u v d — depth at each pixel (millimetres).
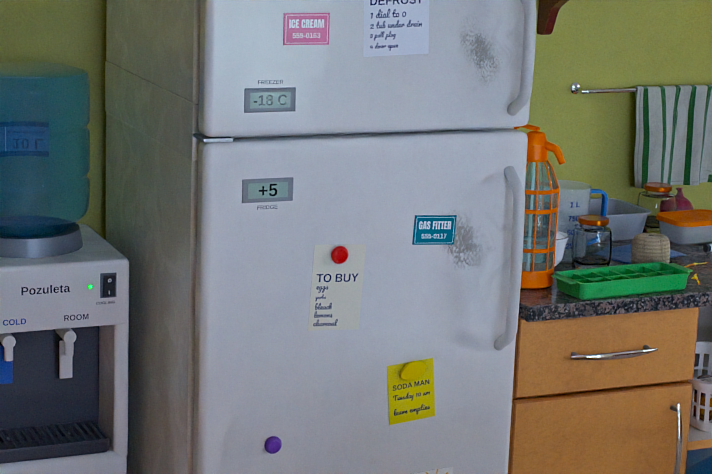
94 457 3123
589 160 3830
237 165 2802
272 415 2929
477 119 2960
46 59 3293
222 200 2805
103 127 3368
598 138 3826
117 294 3067
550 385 3221
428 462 3074
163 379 3061
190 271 2883
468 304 3035
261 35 2769
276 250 2864
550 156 3787
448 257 2997
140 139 3110
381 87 2874
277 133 2822
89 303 3050
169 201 2968
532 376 3200
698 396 3468
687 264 3480
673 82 3872
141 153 3109
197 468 2908
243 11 2748
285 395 2930
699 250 3607
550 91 3751
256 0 2752
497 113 2973
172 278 2977
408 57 2881
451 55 2913
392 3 2847
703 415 3515
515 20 2946
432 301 3004
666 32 3835
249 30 2759
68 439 3114
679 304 3248
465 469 3109
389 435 3030
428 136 2936
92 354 3193
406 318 2991
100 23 3319
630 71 3821
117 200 3275
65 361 3134
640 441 3333
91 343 3188
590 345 3237
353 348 2963
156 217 3045
